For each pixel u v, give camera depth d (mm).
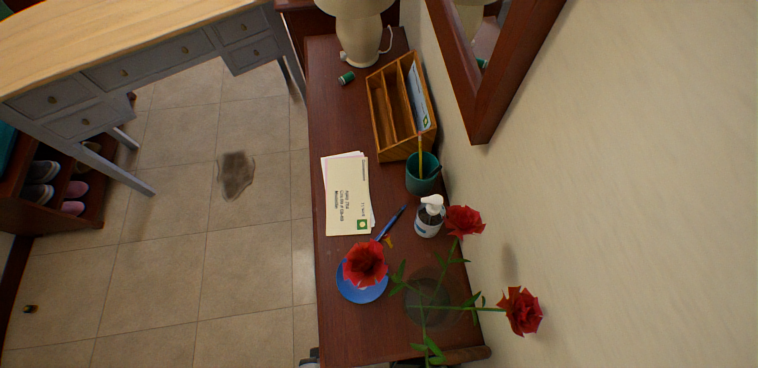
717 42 160
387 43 994
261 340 1348
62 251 1529
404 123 848
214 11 1115
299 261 1495
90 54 1026
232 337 1355
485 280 573
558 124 296
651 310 222
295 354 1323
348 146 827
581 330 306
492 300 550
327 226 725
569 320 324
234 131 1828
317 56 973
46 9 1127
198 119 1869
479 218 380
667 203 199
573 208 292
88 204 1561
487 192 503
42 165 1385
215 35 1179
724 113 162
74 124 1165
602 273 265
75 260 1509
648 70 199
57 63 1009
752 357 162
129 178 1483
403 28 1030
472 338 626
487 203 510
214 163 1736
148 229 1573
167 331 1368
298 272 1472
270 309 1402
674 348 209
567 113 281
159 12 1114
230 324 1377
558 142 300
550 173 321
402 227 729
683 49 177
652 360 228
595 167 256
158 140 1806
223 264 1492
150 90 1970
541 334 388
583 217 279
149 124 1856
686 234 190
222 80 2002
